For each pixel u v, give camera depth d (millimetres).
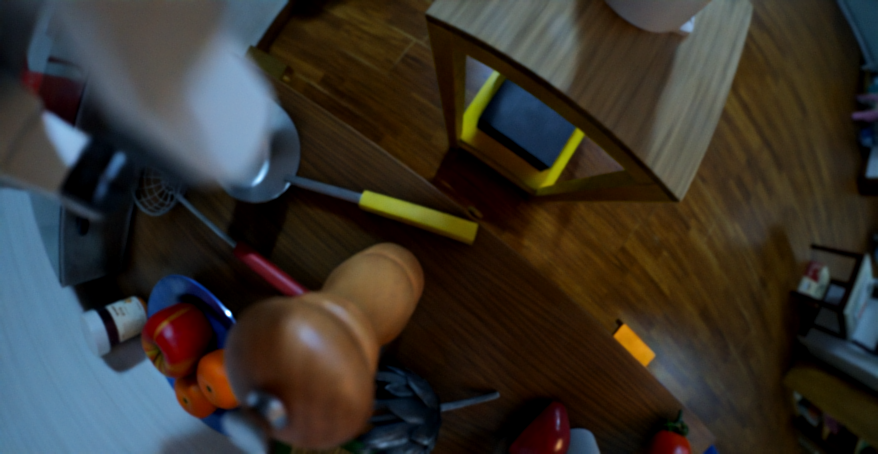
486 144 834
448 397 234
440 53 320
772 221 867
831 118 607
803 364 904
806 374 847
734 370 1060
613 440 233
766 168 818
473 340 220
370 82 954
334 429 72
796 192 800
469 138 835
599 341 211
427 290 214
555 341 214
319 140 197
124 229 227
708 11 188
